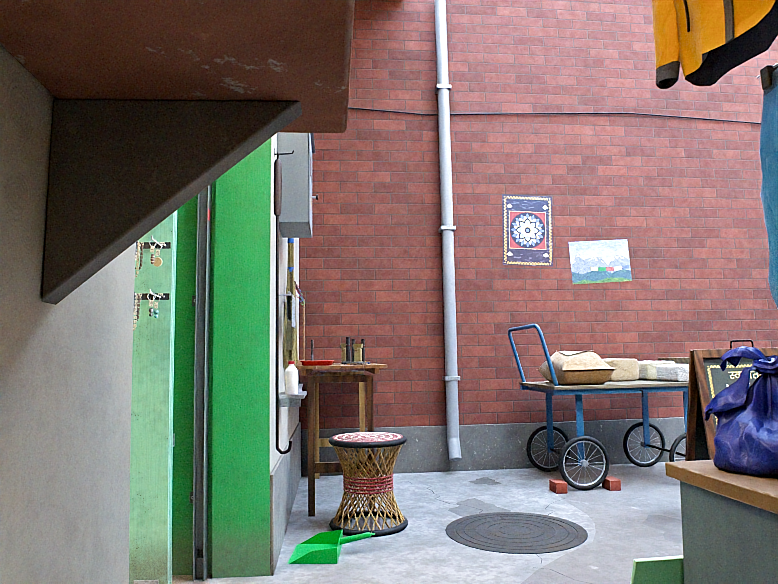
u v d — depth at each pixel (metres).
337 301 3.858
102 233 0.448
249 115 0.469
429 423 3.826
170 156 0.460
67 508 0.479
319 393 3.783
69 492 0.483
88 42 0.378
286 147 2.355
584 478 3.488
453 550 2.235
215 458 2.018
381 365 2.863
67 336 0.485
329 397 3.786
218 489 2.008
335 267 3.882
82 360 0.515
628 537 2.333
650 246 4.102
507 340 3.934
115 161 0.455
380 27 4.096
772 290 1.305
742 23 1.070
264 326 2.083
